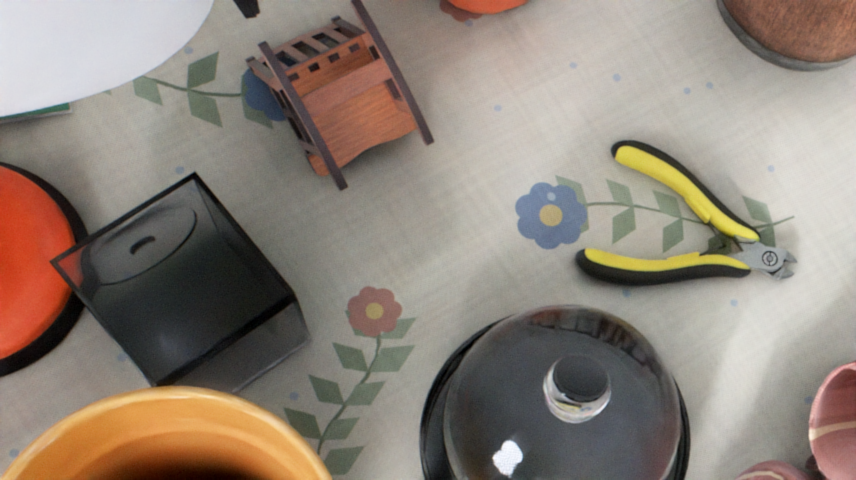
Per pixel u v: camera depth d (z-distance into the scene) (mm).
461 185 771
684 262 783
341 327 735
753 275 805
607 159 799
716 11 840
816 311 810
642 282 776
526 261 771
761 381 789
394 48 779
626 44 818
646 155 793
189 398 585
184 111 741
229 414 599
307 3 774
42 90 385
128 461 617
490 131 783
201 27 755
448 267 759
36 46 361
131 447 609
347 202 752
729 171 818
